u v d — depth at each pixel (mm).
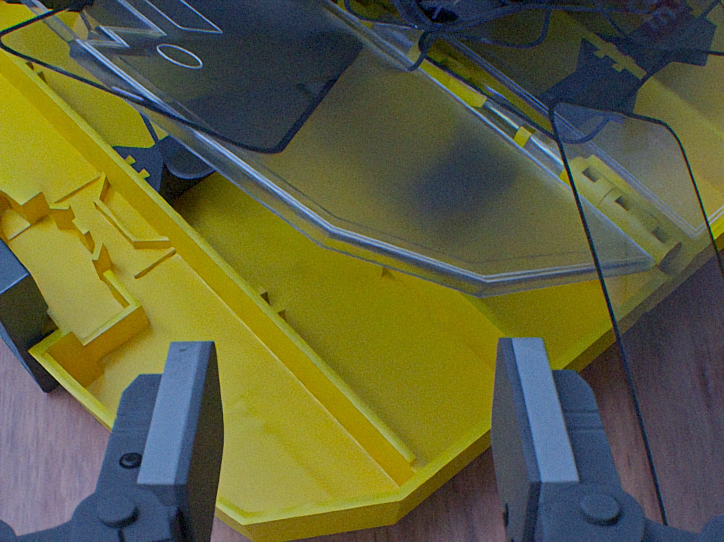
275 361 333
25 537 141
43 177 376
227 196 362
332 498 312
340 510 282
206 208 361
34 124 388
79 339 345
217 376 173
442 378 324
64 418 337
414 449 315
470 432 287
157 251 356
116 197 368
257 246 352
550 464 138
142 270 351
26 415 339
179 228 332
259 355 335
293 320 338
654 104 340
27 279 292
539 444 142
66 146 381
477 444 294
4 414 340
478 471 312
